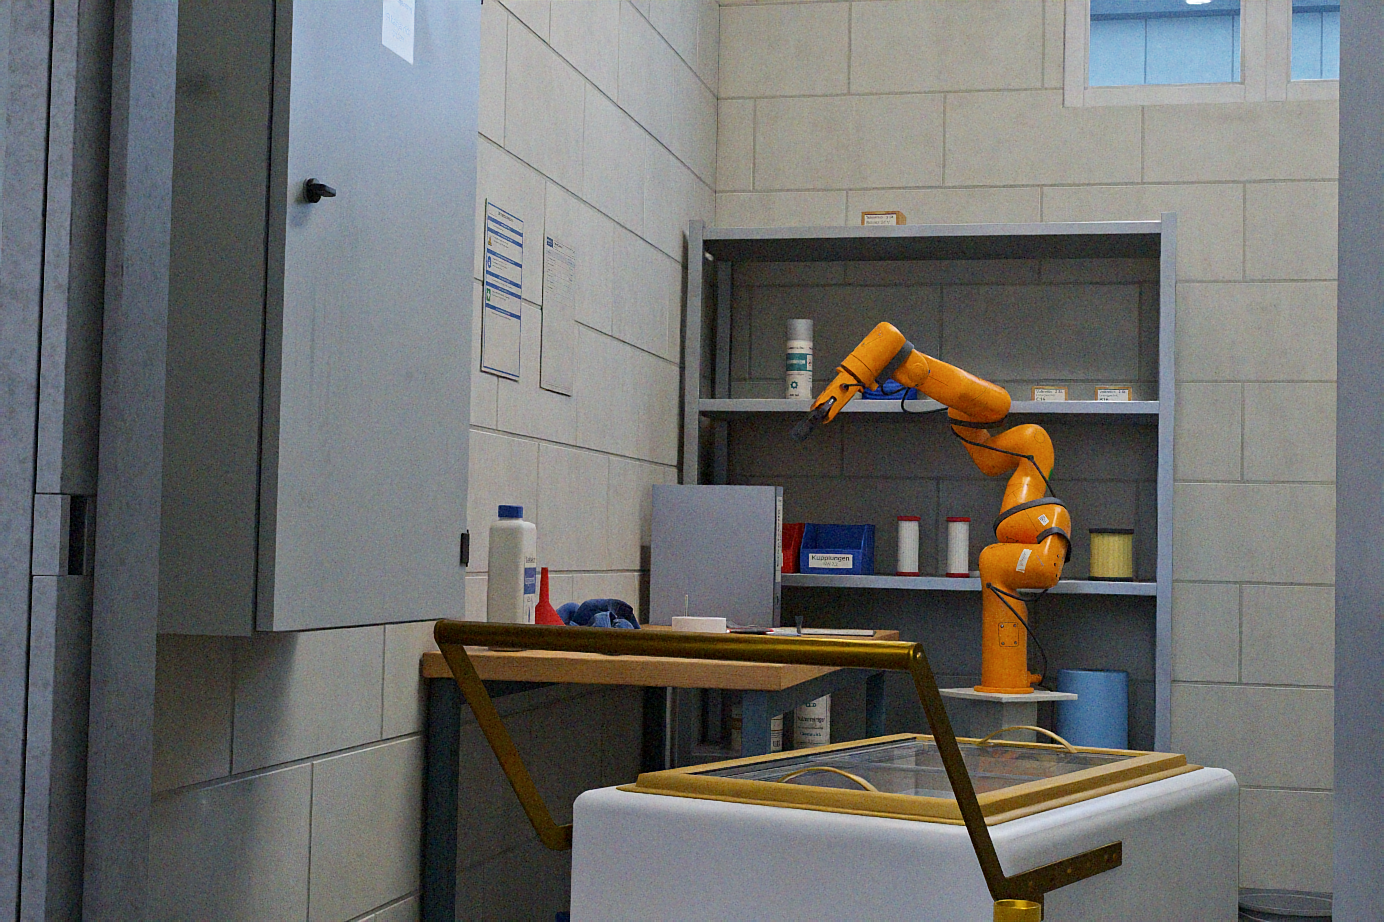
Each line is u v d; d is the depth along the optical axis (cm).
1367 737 109.0
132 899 153.4
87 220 148.6
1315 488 480.5
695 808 206.3
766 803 204.5
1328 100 484.3
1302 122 485.4
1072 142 497.9
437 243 247.9
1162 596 449.6
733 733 481.2
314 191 207.6
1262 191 486.8
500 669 305.7
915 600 501.3
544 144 370.1
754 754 298.6
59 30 147.4
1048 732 256.5
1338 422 122.6
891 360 409.0
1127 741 465.9
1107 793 220.8
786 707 317.8
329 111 214.6
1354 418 115.7
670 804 208.1
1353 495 115.7
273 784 257.3
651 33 448.9
